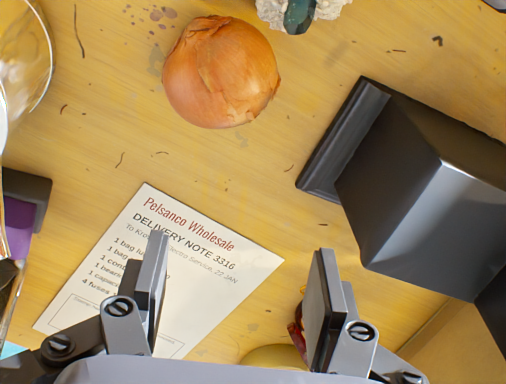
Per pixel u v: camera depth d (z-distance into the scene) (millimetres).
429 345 542
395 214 353
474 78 424
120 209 474
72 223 479
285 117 435
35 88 367
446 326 531
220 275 516
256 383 146
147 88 416
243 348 577
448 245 359
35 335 553
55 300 524
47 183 445
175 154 448
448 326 529
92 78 409
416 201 339
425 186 334
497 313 363
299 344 502
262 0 354
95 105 421
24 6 360
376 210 375
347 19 395
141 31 392
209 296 530
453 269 371
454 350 511
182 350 570
